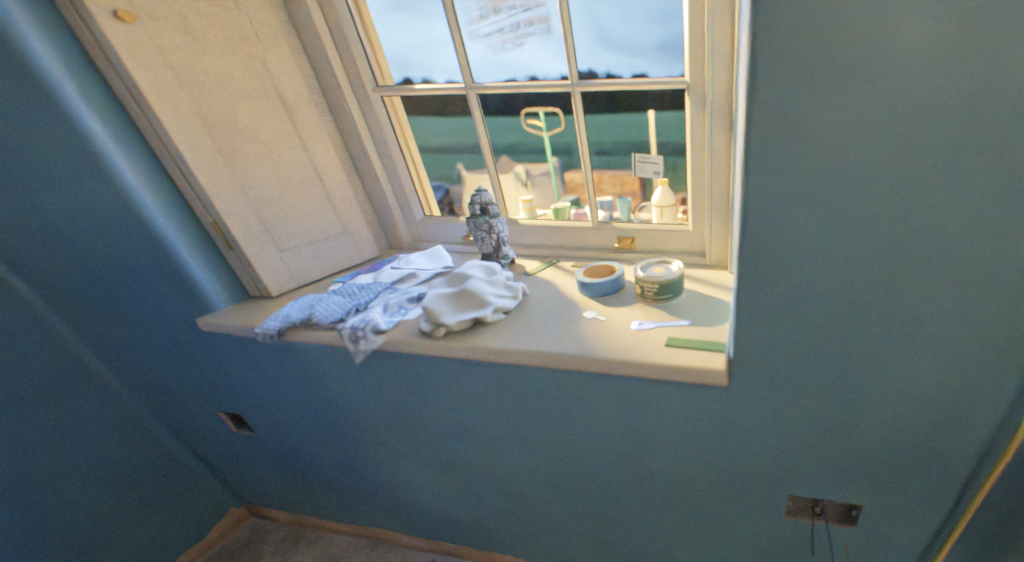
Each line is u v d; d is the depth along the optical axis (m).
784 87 0.357
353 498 0.936
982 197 0.373
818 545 0.696
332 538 1.054
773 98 0.363
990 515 0.582
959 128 0.349
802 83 0.353
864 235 0.411
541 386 0.618
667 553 0.803
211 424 0.879
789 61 0.347
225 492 1.039
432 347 0.574
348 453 0.833
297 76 0.730
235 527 1.066
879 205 0.393
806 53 0.342
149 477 0.904
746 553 0.750
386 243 0.968
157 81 0.557
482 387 0.645
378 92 0.819
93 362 0.816
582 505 0.770
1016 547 0.607
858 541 0.670
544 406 0.641
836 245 0.422
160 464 0.921
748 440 0.595
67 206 0.608
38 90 0.508
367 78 0.808
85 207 0.602
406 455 0.795
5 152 0.574
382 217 0.938
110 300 0.711
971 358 0.460
